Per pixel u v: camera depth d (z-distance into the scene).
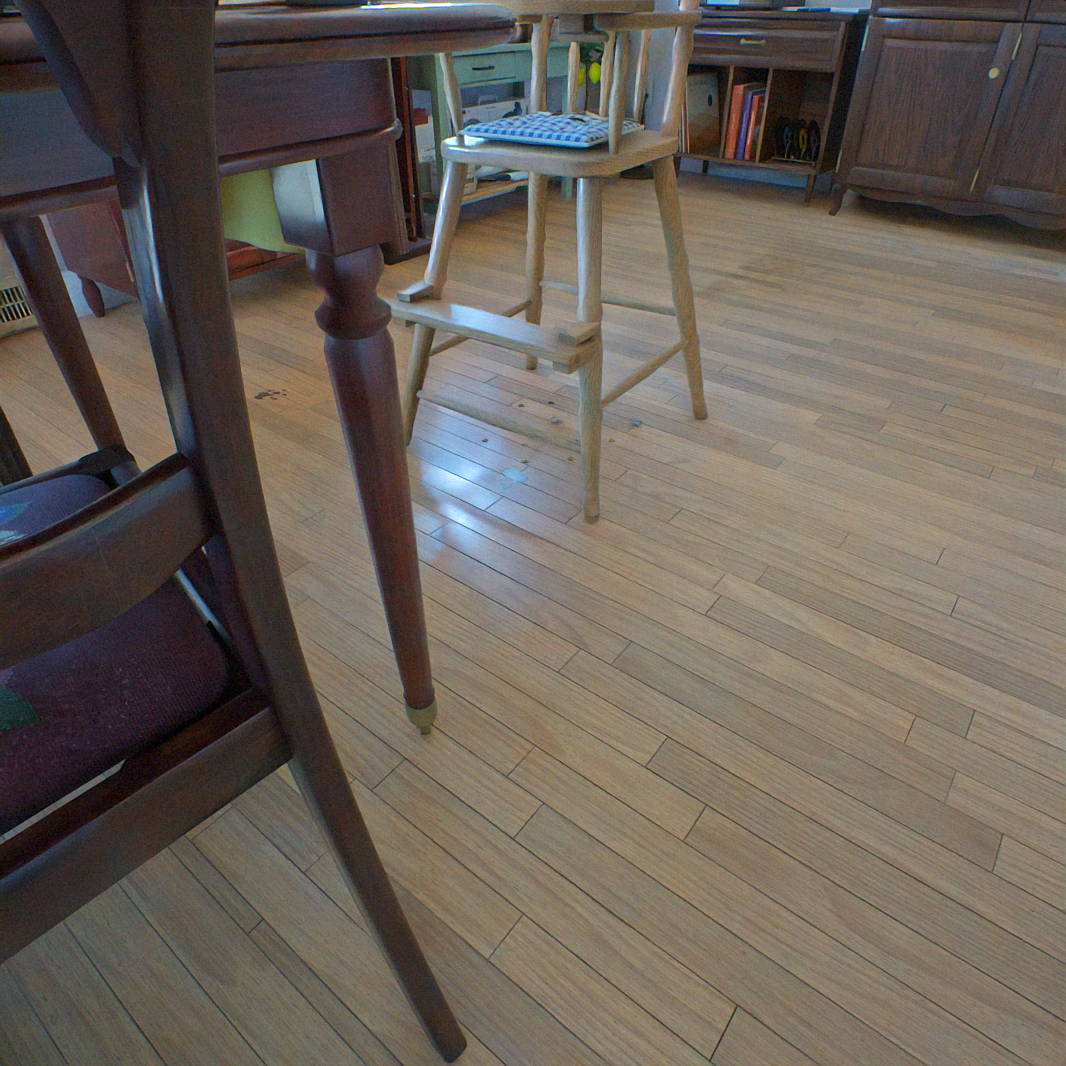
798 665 0.997
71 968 0.684
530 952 0.700
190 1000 0.663
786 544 1.214
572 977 0.681
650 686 0.970
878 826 0.803
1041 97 2.369
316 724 0.429
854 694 0.955
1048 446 1.474
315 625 1.064
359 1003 0.663
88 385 1.040
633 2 0.849
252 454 0.317
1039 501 1.314
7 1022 0.646
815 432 1.520
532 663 1.003
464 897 0.743
